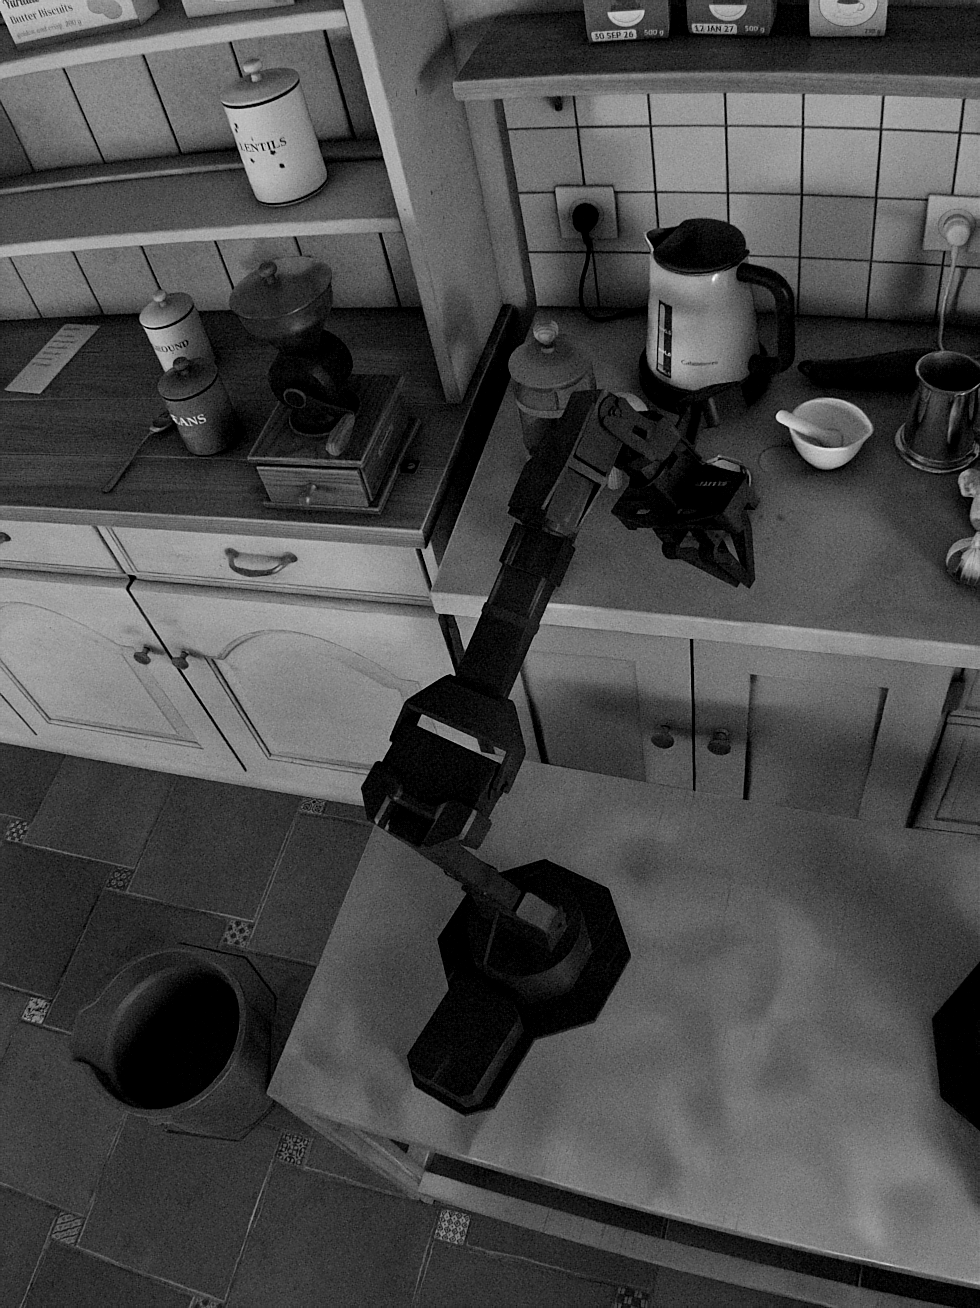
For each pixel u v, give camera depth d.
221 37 1.113
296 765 2.062
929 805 1.455
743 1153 0.998
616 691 1.401
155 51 1.144
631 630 1.239
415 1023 1.143
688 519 0.839
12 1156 1.841
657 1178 0.999
